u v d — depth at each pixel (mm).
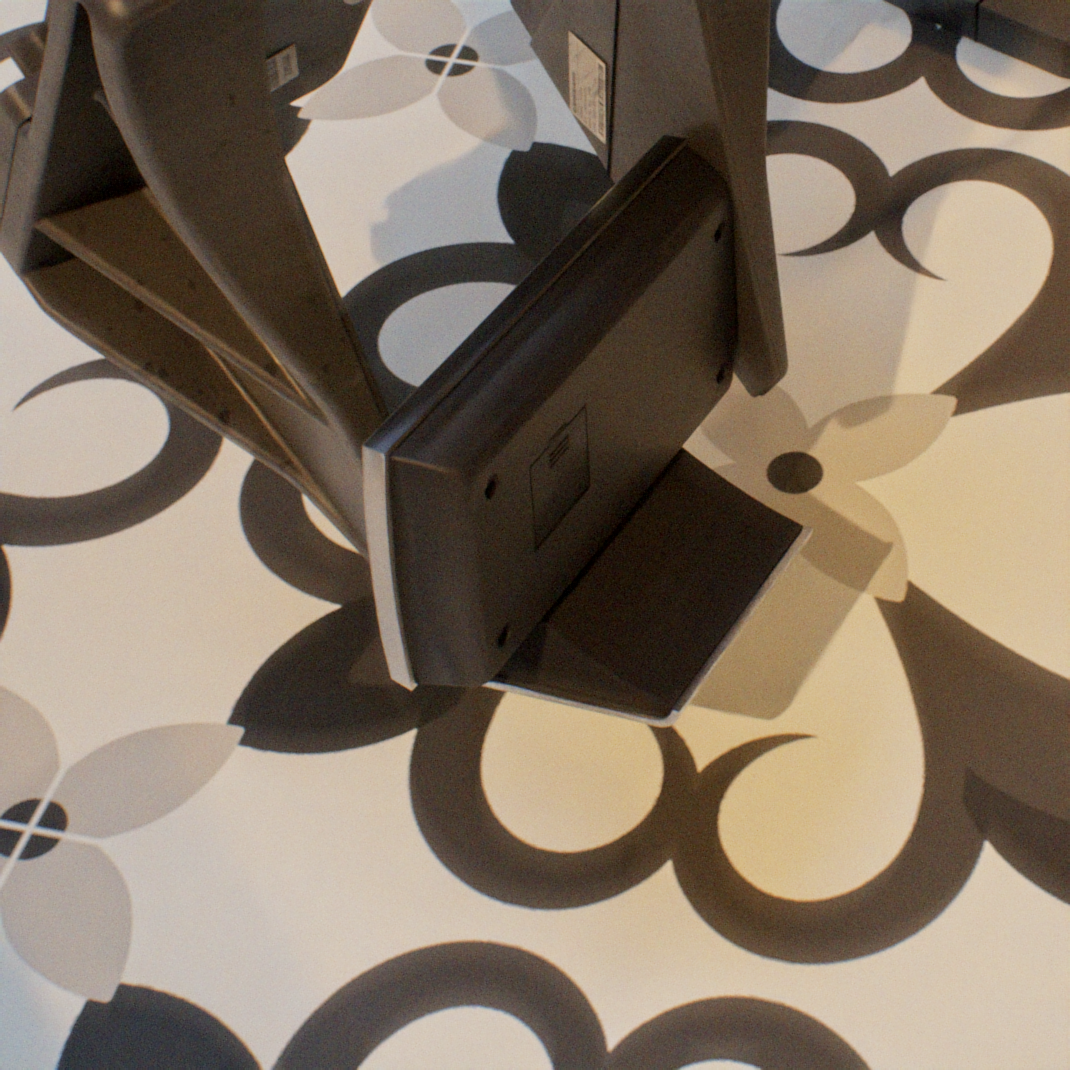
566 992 390
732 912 400
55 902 405
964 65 554
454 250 514
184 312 356
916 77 552
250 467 472
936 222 517
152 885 406
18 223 356
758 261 388
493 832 412
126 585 452
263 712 430
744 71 374
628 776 419
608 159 411
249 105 316
